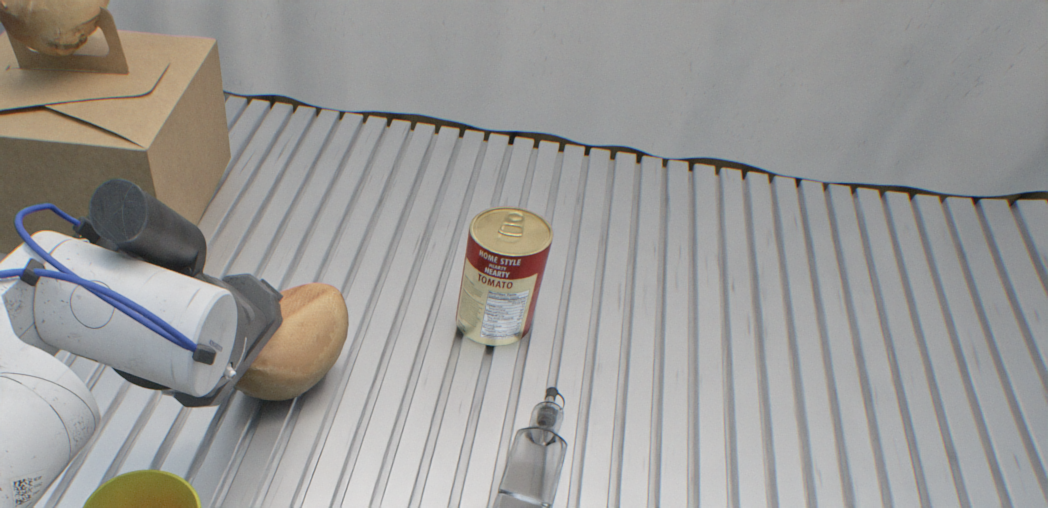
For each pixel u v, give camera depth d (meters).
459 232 0.960
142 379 0.520
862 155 0.990
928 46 0.897
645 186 1.005
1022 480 0.721
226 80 1.124
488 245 0.745
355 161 1.030
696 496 0.709
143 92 0.812
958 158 0.975
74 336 0.446
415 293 0.871
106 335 0.438
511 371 0.798
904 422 0.779
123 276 0.436
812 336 0.836
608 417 0.761
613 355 0.814
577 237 0.948
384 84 1.078
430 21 1.007
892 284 0.893
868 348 0.827
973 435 0.754
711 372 0.800
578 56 0.991
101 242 0.570
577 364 0.805
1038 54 0.900
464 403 0.770
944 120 0.953
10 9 0.734
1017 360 0.817
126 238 0.428
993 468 0.739
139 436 0.736
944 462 0.733
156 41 0.884
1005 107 0.931
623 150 1.484
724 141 1.030
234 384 0.662
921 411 0.772
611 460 0.729
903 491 0.711
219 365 0.477
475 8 0.976
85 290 0.434
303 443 0.735
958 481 0.728
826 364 0.826
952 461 0.744
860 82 0.928
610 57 0.973
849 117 0.956
